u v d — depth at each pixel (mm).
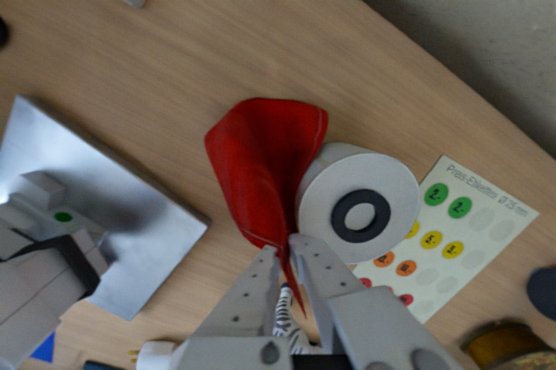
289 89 160
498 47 169
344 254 142
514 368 239
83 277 139
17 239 144
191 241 200
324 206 127
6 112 165
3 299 101
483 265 231
